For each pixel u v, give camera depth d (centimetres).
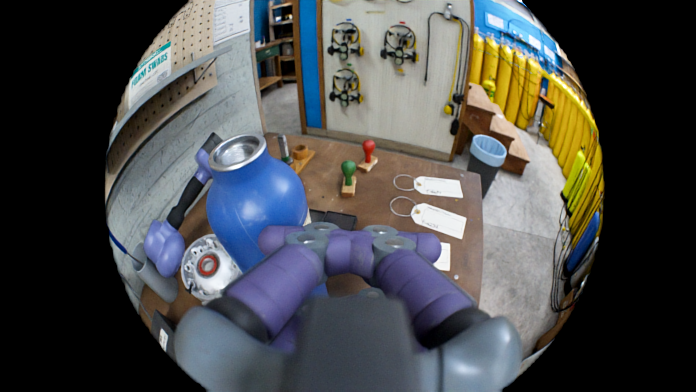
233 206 13.3
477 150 147.9
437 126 191.9
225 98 50.5
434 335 5.6
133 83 13.6
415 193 51.6
